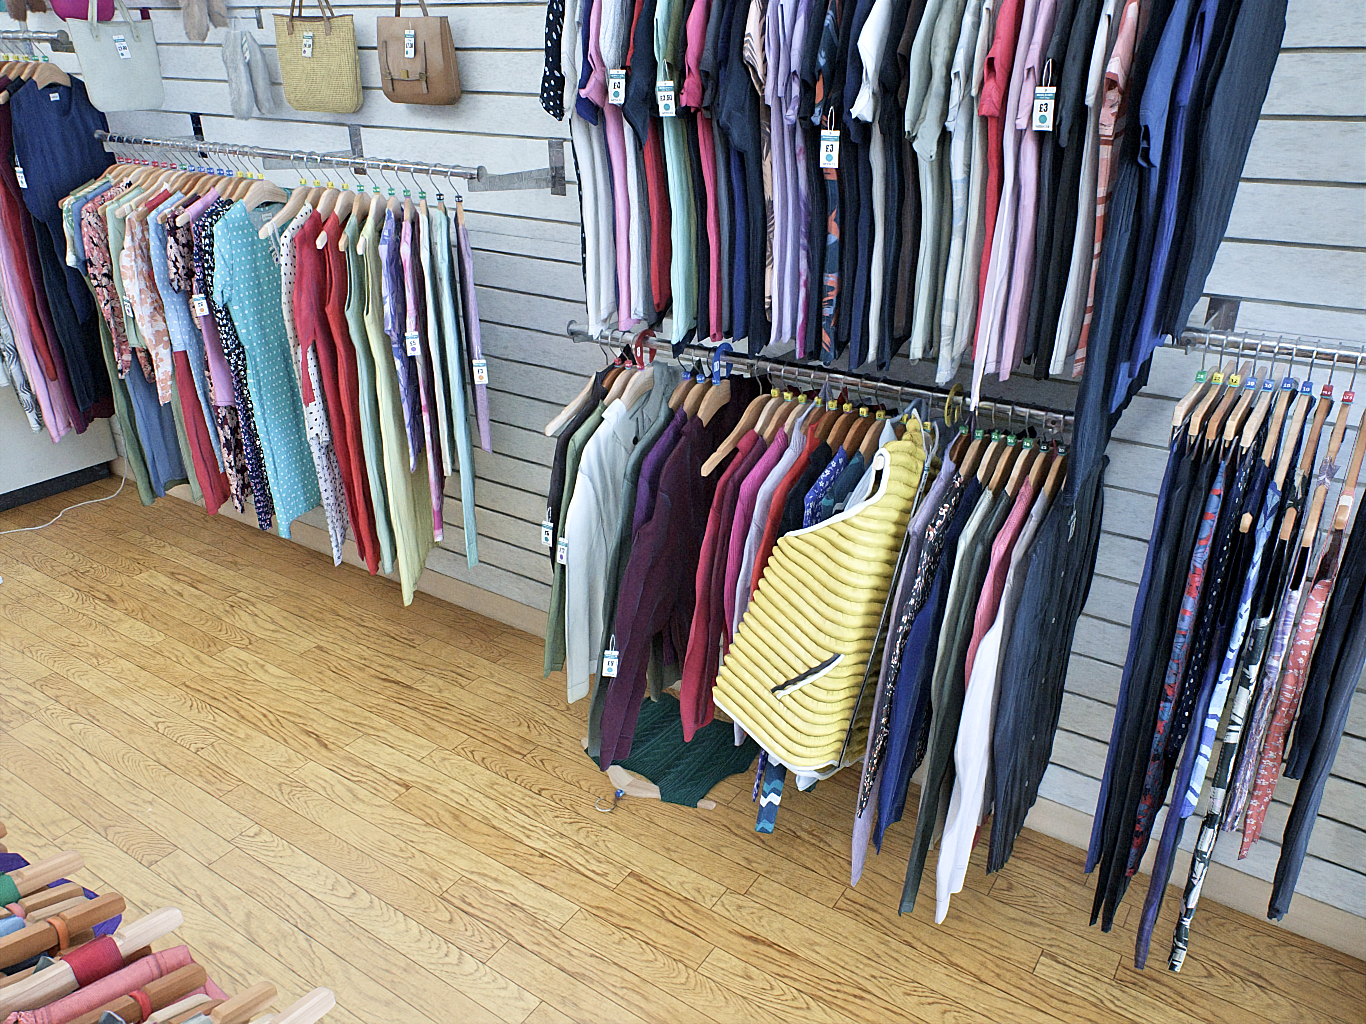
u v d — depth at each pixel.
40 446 4.215
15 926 0.887
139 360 3.216
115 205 2.931
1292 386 1.646
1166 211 1.451
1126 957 2.165
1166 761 1.949
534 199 2.702
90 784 2.678
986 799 1.986
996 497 1.907
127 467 4.472
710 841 2.470
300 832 2.509
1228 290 1.874
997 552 1.746
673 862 2.409
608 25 1.796
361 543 2.949
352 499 2.883
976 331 1.673
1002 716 1.800
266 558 3.818
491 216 2.807
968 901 2.300
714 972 2.129
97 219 3.013
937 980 2.111
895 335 1.754
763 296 1.911
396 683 3.078
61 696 3.033
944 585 1.832
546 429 2.239
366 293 2.503
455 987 2.101
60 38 3.105
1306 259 1.792
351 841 2.479
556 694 3.022
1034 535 1.806
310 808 2.586
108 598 3.555
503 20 2.562
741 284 1.897
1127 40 1.354
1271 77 1.733
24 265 3.373
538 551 3.176
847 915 2.264
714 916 2.262
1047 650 1.973
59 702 3.006
